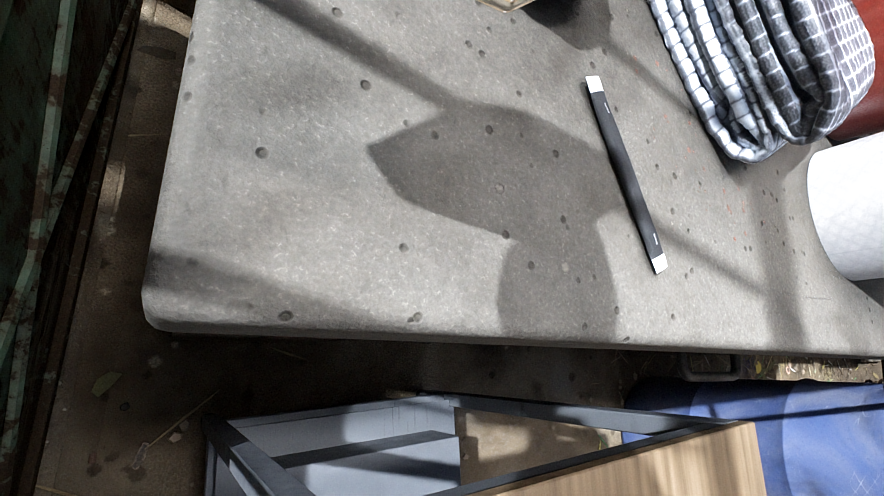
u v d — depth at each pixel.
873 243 0.363
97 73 0.657
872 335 0.412
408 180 0.174
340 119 0.163
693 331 0.258
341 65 0.168
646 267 0.246
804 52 0.262
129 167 0.840
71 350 0.746
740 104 0.289
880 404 0.960
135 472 0.761
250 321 0.138
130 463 0.760
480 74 0.206
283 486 0.342
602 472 0.350
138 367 0.790
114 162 0.828
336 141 0.161
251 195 0.141
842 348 0.371
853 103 0.295
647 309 0.239
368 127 0.169
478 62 0.206
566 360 1.345
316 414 0.810
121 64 0.785
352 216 0.158
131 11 0.778
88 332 0.763
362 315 0.154
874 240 0.362
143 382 0.790
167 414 0.799
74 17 0.458
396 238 0.166
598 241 0.228
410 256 0.168
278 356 0.916
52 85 0.458
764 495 0.466
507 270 0.192
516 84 0.217
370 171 0.166
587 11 0.262
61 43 0.454
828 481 0.966
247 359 0.885
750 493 0.453
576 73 0.245
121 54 0.788
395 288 0.162
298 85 0.157
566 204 0.220
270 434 0.748
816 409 1.035
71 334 0.751
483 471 1.121
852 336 0.386
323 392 0.950
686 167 0.290
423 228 0.173
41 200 0.474
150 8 0.911
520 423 1.210
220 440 0.579
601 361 1.425
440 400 0.936
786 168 0.378
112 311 0.785
